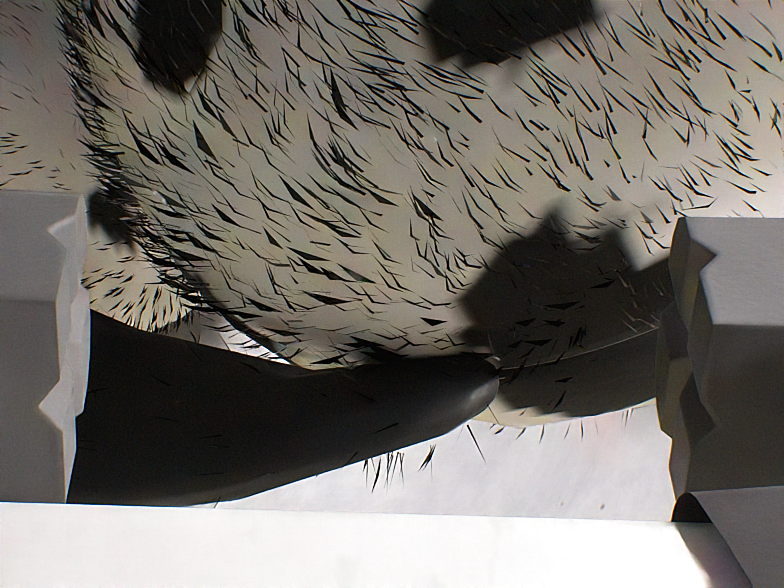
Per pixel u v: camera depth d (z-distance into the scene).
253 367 0.227
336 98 0.201
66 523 0.103
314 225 0.211
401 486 0.409
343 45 0.200
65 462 0.144
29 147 0.286
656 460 0.456
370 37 0.199
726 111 0.197
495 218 0.202
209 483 0.222
